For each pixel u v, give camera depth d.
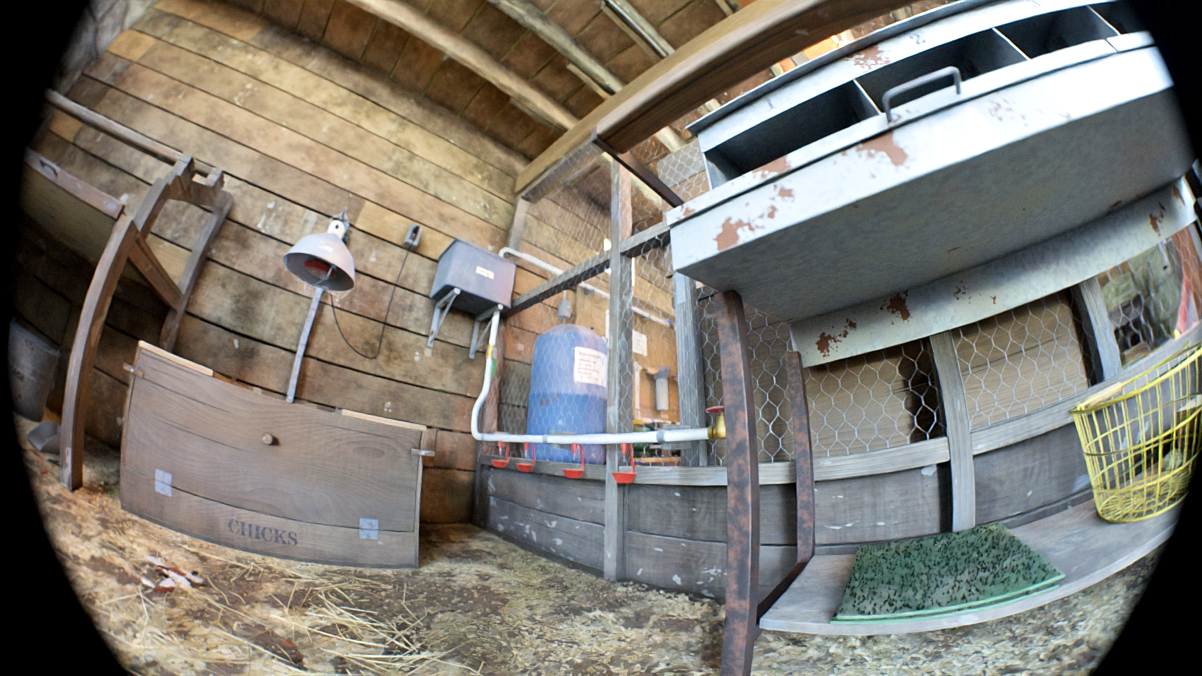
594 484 1.007
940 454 0.411
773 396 0.808
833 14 0.185
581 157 1.776
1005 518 0.314
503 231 1.980
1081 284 0.269
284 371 0.968
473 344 1.641
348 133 1.351
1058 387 0.305
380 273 1.381
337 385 1.122
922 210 0.253
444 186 1.743
